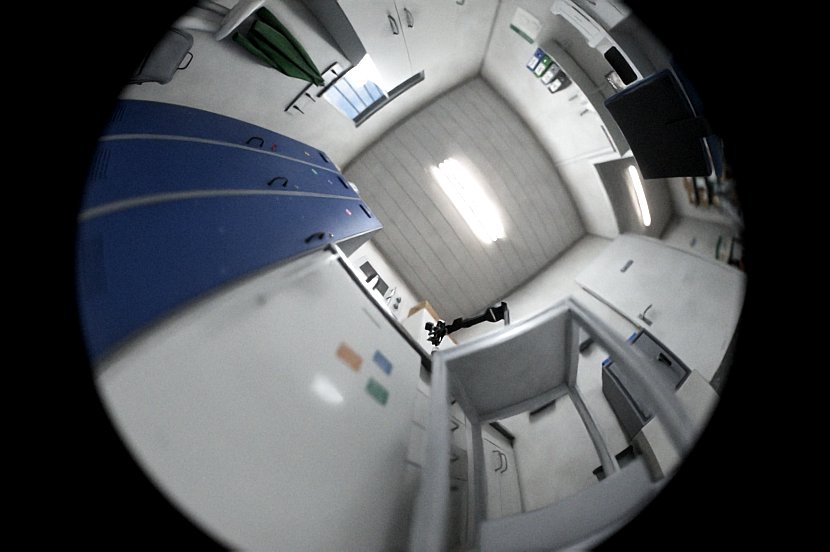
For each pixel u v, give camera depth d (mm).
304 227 669
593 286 1358
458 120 2100
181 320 156
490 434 768
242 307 263
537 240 2399
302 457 171
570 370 470
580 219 2158
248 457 106
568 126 1270
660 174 252
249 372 208
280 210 589
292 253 542
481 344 495
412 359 644
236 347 213
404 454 319
